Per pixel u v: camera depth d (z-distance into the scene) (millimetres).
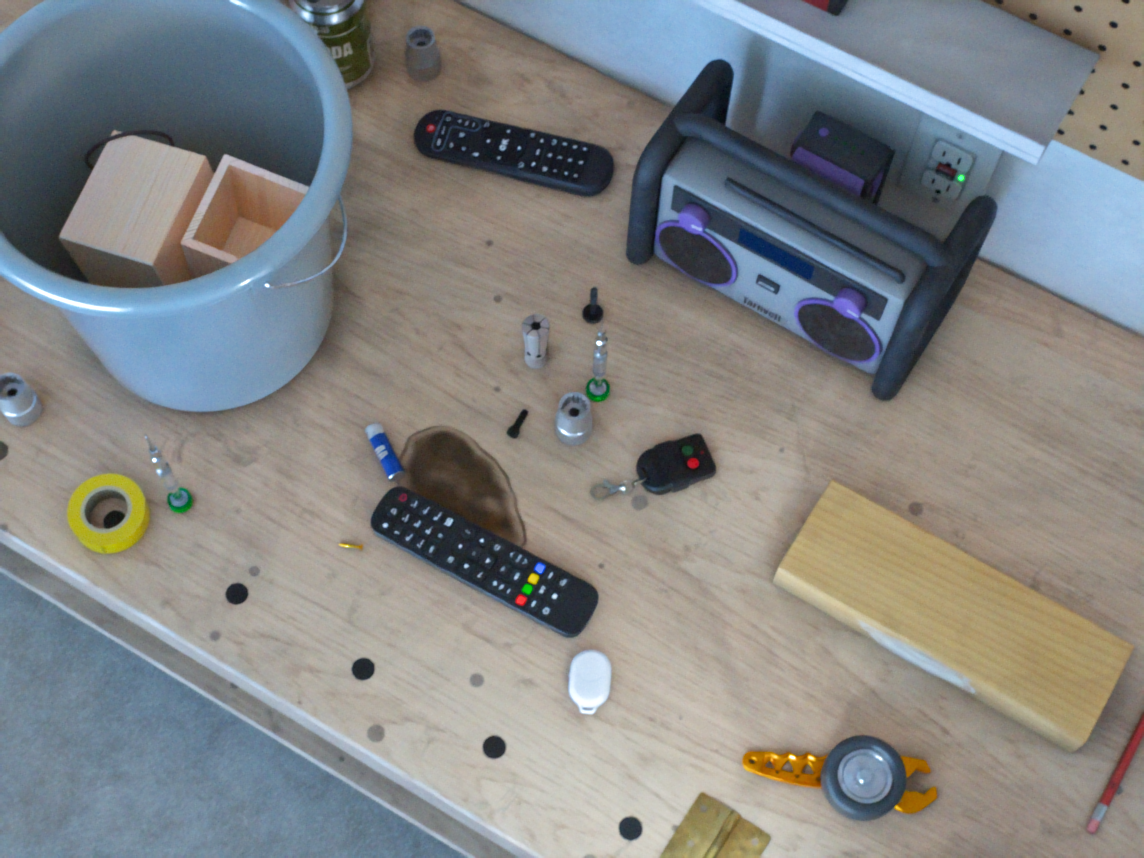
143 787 2217
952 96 1170
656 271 1490
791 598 1372
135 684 2271
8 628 2303
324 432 1431
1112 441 1425
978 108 1166
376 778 1973
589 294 1482
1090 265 1427
